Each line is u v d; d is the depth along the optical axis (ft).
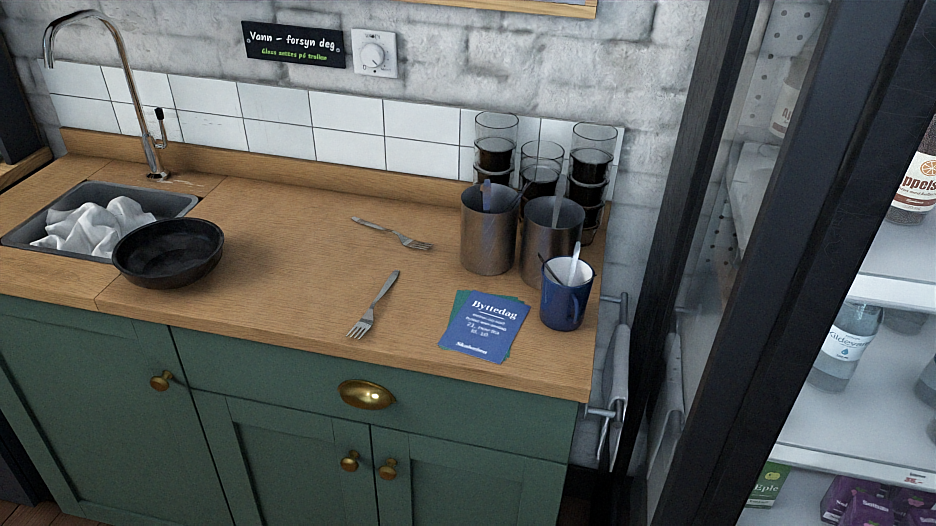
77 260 3.786
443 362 3.208
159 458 4.523
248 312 3.463
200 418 4.077
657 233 3.955
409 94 4.047
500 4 3.535
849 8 1.365
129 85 4.177
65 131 4.730
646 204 4.129
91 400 4.284
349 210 4.311
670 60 3.579
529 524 3.953
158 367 3.861
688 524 2.477
